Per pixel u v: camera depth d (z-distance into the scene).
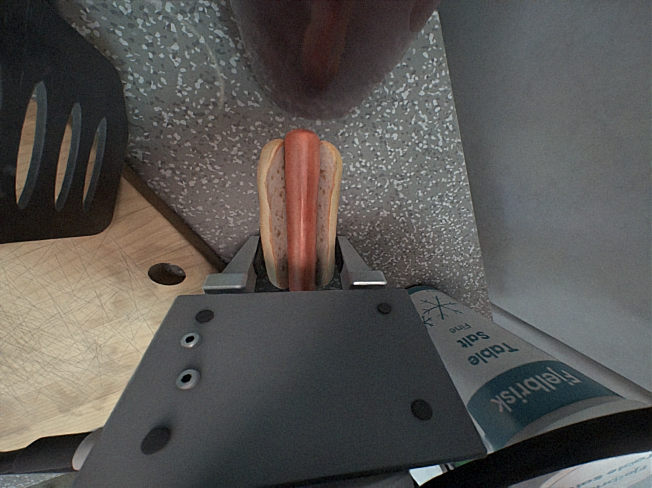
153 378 0.068
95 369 0.164
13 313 0.138
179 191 0.142
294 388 0.069
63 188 0.091
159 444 0.055
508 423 0.092
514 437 0.089
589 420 0.052
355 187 0.160
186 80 0.121
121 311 0.149
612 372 0.188
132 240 0.132
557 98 0.122
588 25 0.100
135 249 0.135
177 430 0.059
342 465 0.056
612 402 0.083
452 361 0.127
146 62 0.115
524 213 0.177
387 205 0.170
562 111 0.123
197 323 0.084
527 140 0.147
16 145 0.071
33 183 0.079
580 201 0.137
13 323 0.140
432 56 0.136
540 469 0.054
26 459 0.061
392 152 0.155
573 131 0.123
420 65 0.137
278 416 0.063
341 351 0.080
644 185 0.109
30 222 0.082
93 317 0.148
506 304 0.258
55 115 0.079
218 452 0.056
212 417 0.062
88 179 0.117
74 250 0.129
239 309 0.091
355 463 0.057
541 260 0.185
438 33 0.132
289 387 0.069
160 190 0.140
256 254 0.135
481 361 0.116
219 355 0.075
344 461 0.057
